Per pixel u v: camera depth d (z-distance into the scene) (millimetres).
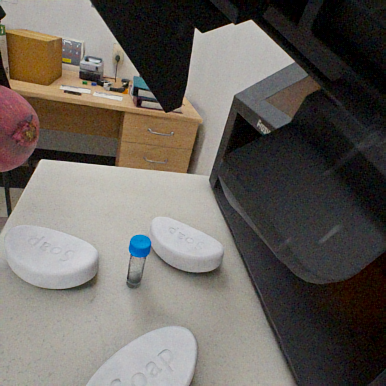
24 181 1854
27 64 1301
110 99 1416
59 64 1531
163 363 193
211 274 312
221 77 1390
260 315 278
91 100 1325
